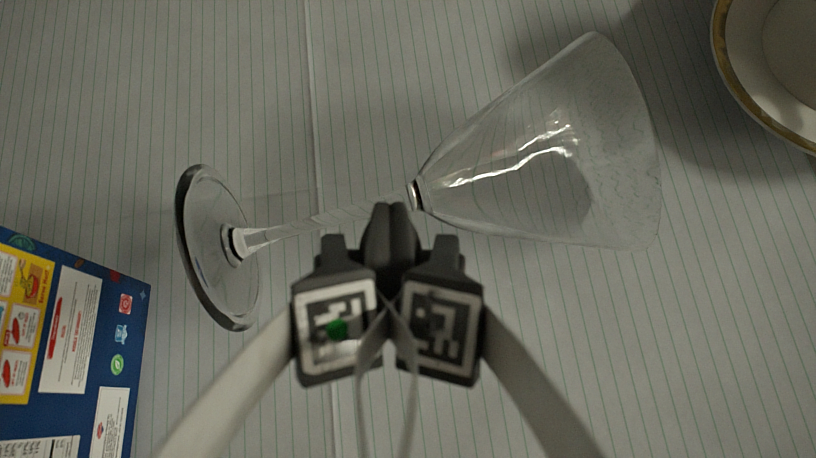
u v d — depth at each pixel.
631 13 0.311
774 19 0.272
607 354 0.249
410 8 0.326
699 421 0.237
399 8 0.327
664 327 0.251
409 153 0.293
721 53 0.269
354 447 0.245
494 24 0.317
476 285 0.112
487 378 0.250
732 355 0.245
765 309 0.250
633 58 0.301
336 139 0.300
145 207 0.296
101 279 0.240
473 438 0.242
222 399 0.084
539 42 0.310
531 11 0.318
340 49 0.320
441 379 0.116
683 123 0.285
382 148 0.295
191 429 0.074
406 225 0.136
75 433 0.217
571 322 0.256
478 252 0.271
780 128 0.253
